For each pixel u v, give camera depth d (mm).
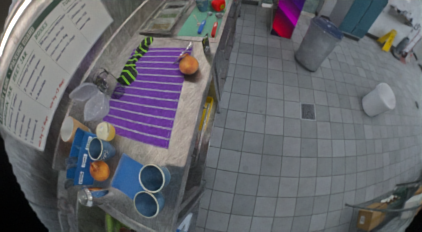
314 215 829
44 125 225
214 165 1145
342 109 1368
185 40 649
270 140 1249
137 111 460
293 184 1022
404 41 1527
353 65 1717
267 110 1405
